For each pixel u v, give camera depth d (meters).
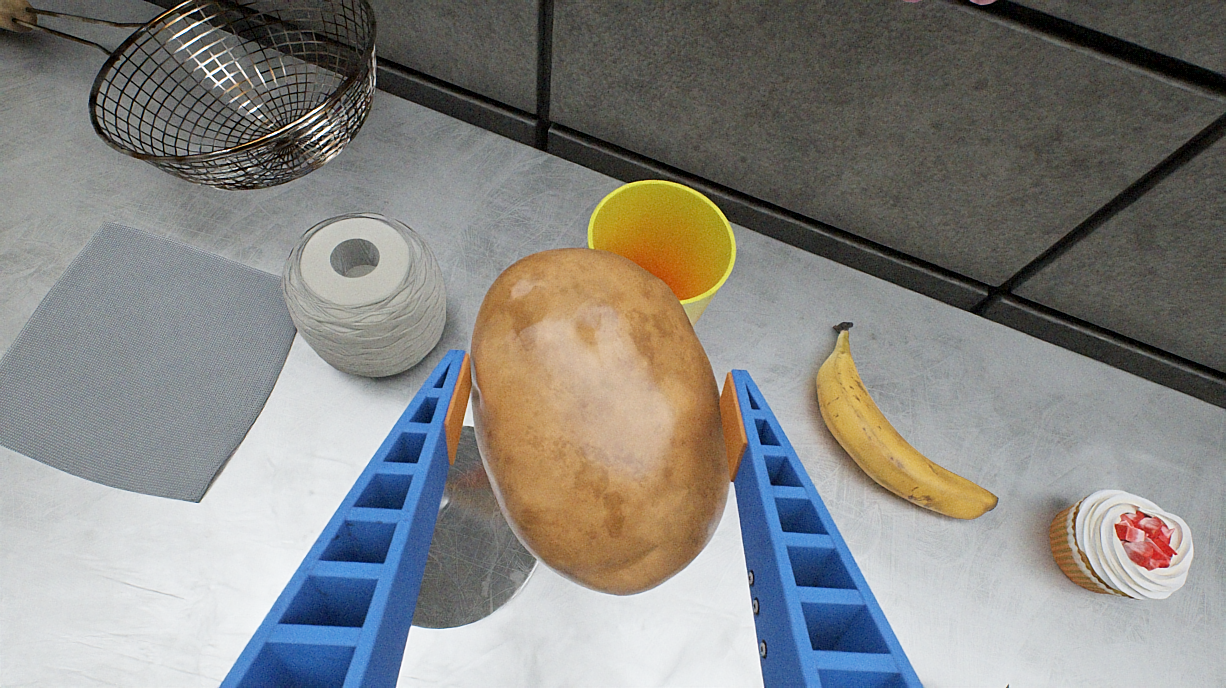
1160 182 0.384
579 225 0.488
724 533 0.400
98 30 0.514
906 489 0.403
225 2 0.550
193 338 0.412
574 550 0.164
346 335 0.349
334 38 0.530
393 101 0.519
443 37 0.487
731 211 0.536
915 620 0.391
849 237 0.521
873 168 0.448
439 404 0.152
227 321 0.420
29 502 0.360
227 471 0.380
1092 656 0.395
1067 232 0.436
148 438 0.382
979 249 0.476
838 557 0.127
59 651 0.332
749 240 0.502
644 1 0.403
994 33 0.345
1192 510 0.446
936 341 0.482
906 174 0.442
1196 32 0.312
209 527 0.366
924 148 0.420
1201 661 0.401
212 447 0.383
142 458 0.376
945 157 0.420
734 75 0.425
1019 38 0.343
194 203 0.456
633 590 0.174
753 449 0.148
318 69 0.524
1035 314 0.512
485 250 0.468
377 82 0.557
